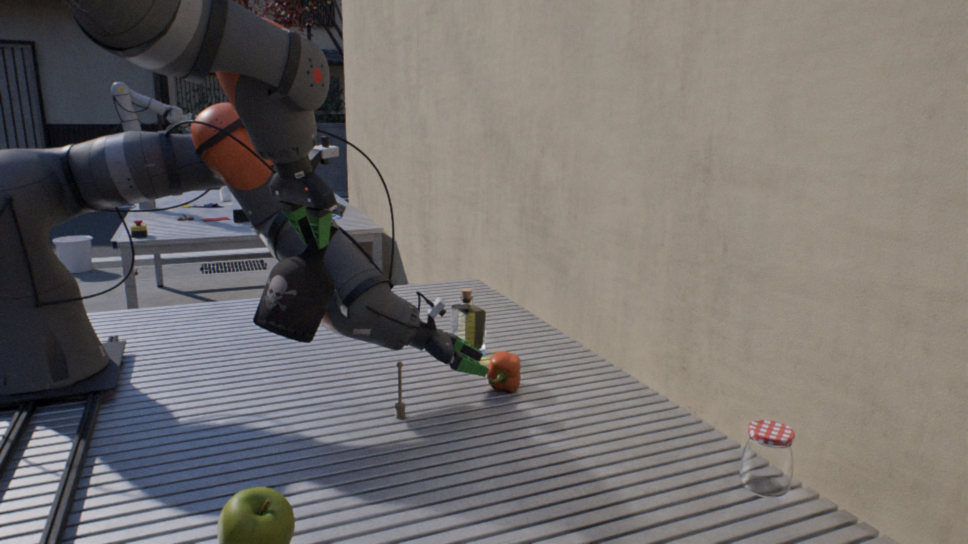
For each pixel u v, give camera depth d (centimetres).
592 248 180.9
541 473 107.4
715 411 141.2
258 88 94.2
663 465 111.8
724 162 132.9
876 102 102.3
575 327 192.8
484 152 243.5
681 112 143.4
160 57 80.7
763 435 100.2
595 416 127.6
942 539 98.4
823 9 109.5
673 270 150.2
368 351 158.5
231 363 149.6
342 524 94.3
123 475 104.5
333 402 132.2
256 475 105.3
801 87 114.7
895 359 102.9
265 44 87.9
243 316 182.2
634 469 109.4
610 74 166.5
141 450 112.0
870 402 107.4
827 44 109.3
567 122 187.6
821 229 113.3
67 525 92.4
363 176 426.3
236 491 101.0
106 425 120.3
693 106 139.8
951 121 92.4
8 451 107.4
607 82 168.0
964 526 95.3
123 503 98.0
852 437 111.0
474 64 245.4
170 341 162.4
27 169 122.4
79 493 99.6
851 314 109.3
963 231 92.1
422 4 293.5
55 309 129.3
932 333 97.3
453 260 283.6
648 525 94.9
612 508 98.5
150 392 134.1
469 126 254.8
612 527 94.0
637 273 162.9
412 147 324.4
